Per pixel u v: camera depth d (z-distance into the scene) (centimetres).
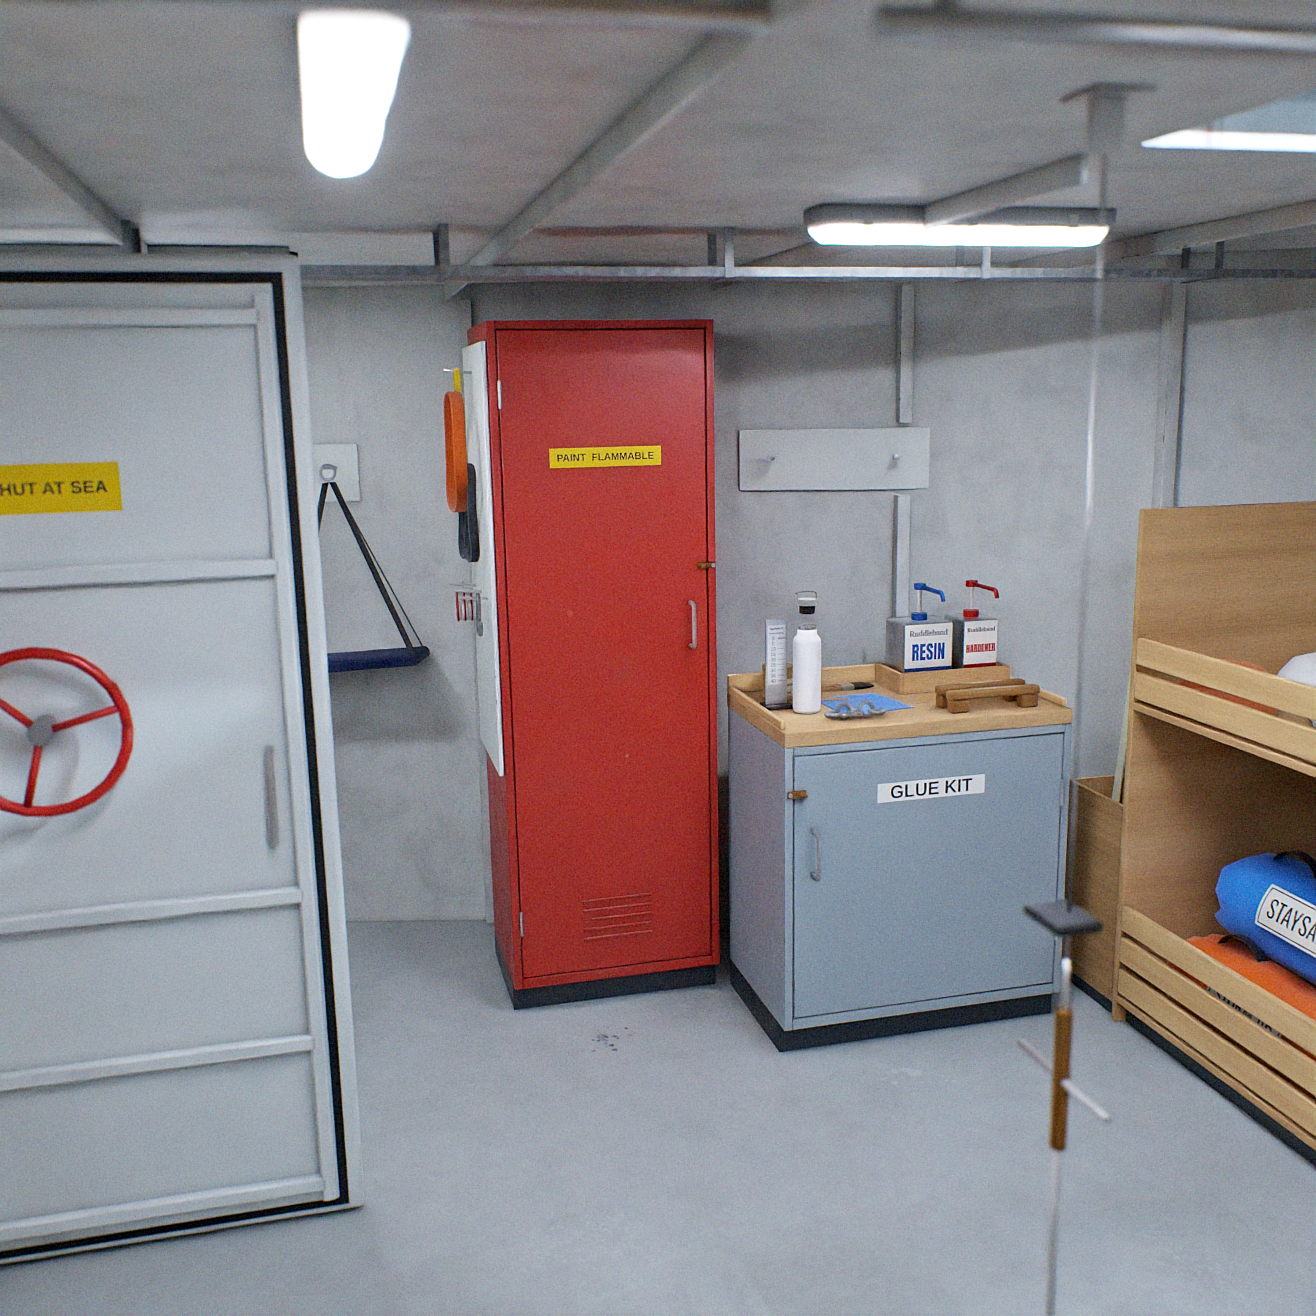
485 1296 251.8
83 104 152.6
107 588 241.8
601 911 366.3
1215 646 340.7
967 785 337.2
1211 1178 284.7
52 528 237.6
